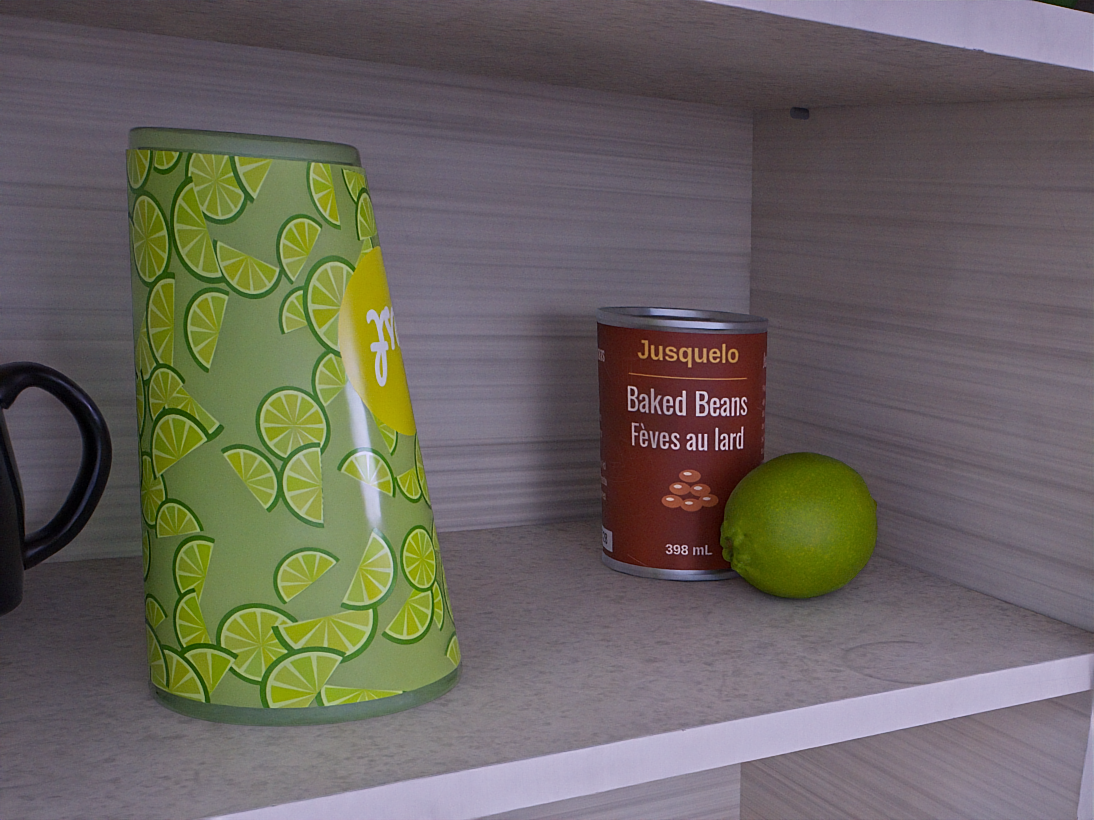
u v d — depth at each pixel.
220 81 0.536
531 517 0.684
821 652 0.512
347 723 0.411
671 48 0.448
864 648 0.520
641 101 0.642
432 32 0.450
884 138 0.605
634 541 0.594
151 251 0.366
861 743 0.719
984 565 0.611
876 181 0.615
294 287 0.371
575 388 0.674
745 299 0.714
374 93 0.571
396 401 0.407
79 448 0.552
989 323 0.576
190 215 0.360
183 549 0.390
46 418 0.541
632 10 0.370
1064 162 0.525
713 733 0.433
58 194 0.517
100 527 0.567
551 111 0.618
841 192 0.636
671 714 0.437
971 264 0.578
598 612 0.543
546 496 0.685
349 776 0.374
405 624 0.419
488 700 0.438
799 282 0.677
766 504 0.542
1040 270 0.547
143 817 0.341
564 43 0.455
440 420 0.638
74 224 0.523
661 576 0.596
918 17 0.384
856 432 0.666
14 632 0.471
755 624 0.541
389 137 0.580
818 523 0.545
